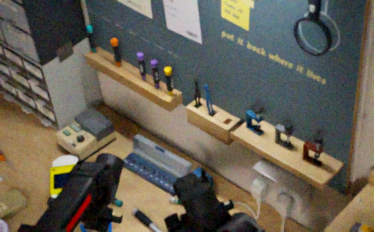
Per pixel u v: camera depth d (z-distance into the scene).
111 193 1.517
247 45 1.457
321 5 1.228
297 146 1.501
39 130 2.039
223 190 1.823
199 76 1.642
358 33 1.230
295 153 1.487
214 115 1.641
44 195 1.859
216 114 1.642
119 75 1.805
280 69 1.428
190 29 1.562
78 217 1.349
